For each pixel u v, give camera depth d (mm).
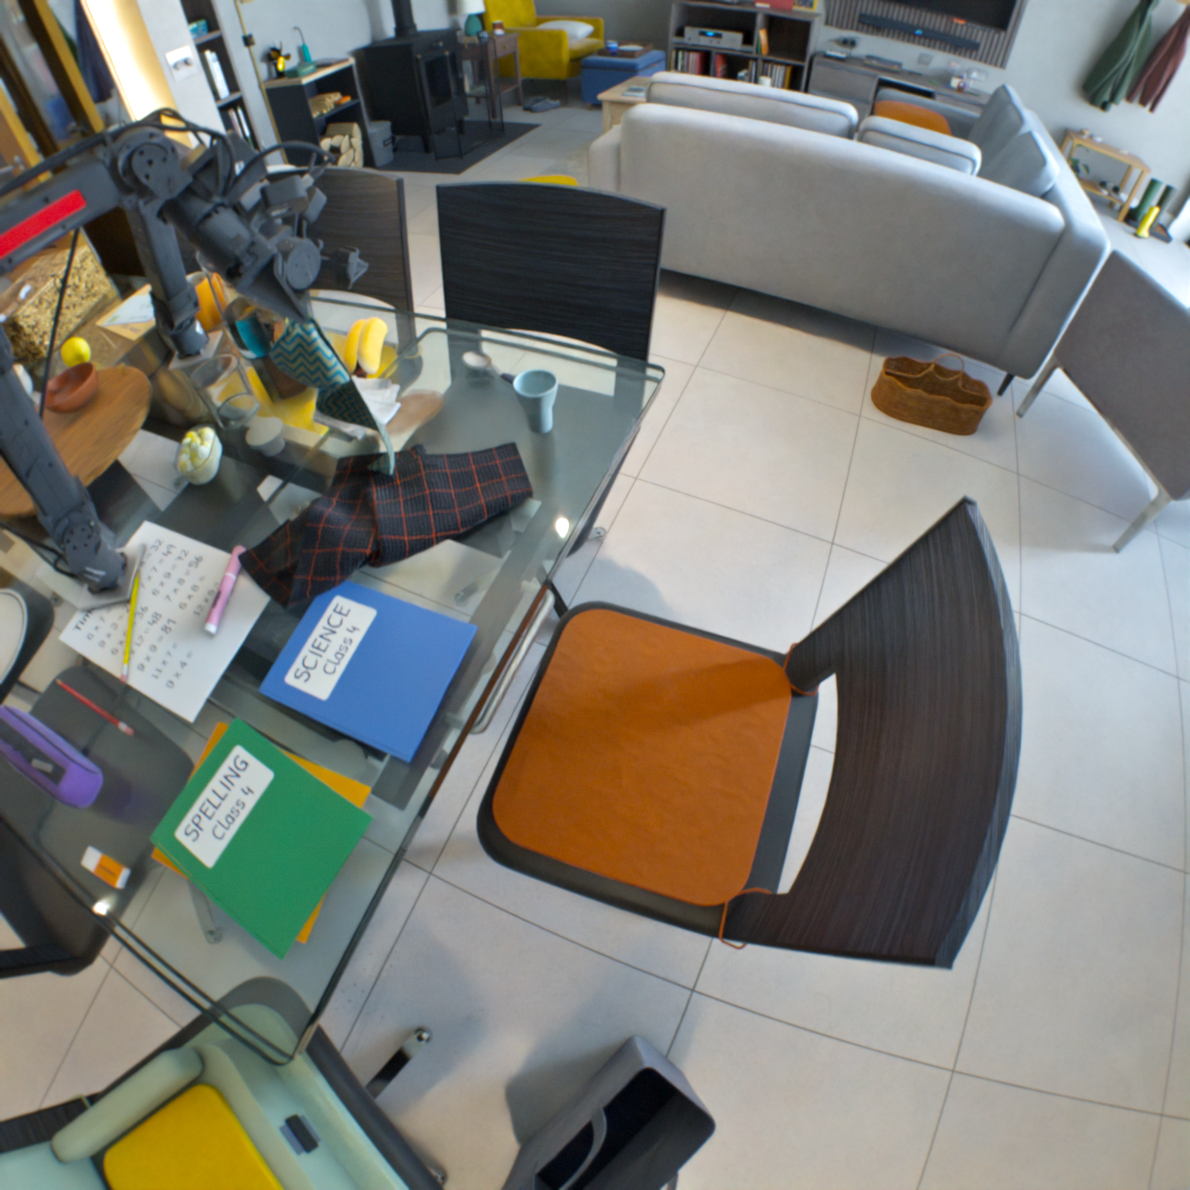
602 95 2676
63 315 1028
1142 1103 844
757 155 1651
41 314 964
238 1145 482
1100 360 1514
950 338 1880
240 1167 468
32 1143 448
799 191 1699
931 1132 883
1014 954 1060
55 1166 399
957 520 580
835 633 813
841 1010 1033
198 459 744
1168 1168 757
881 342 2163
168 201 462
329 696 604
